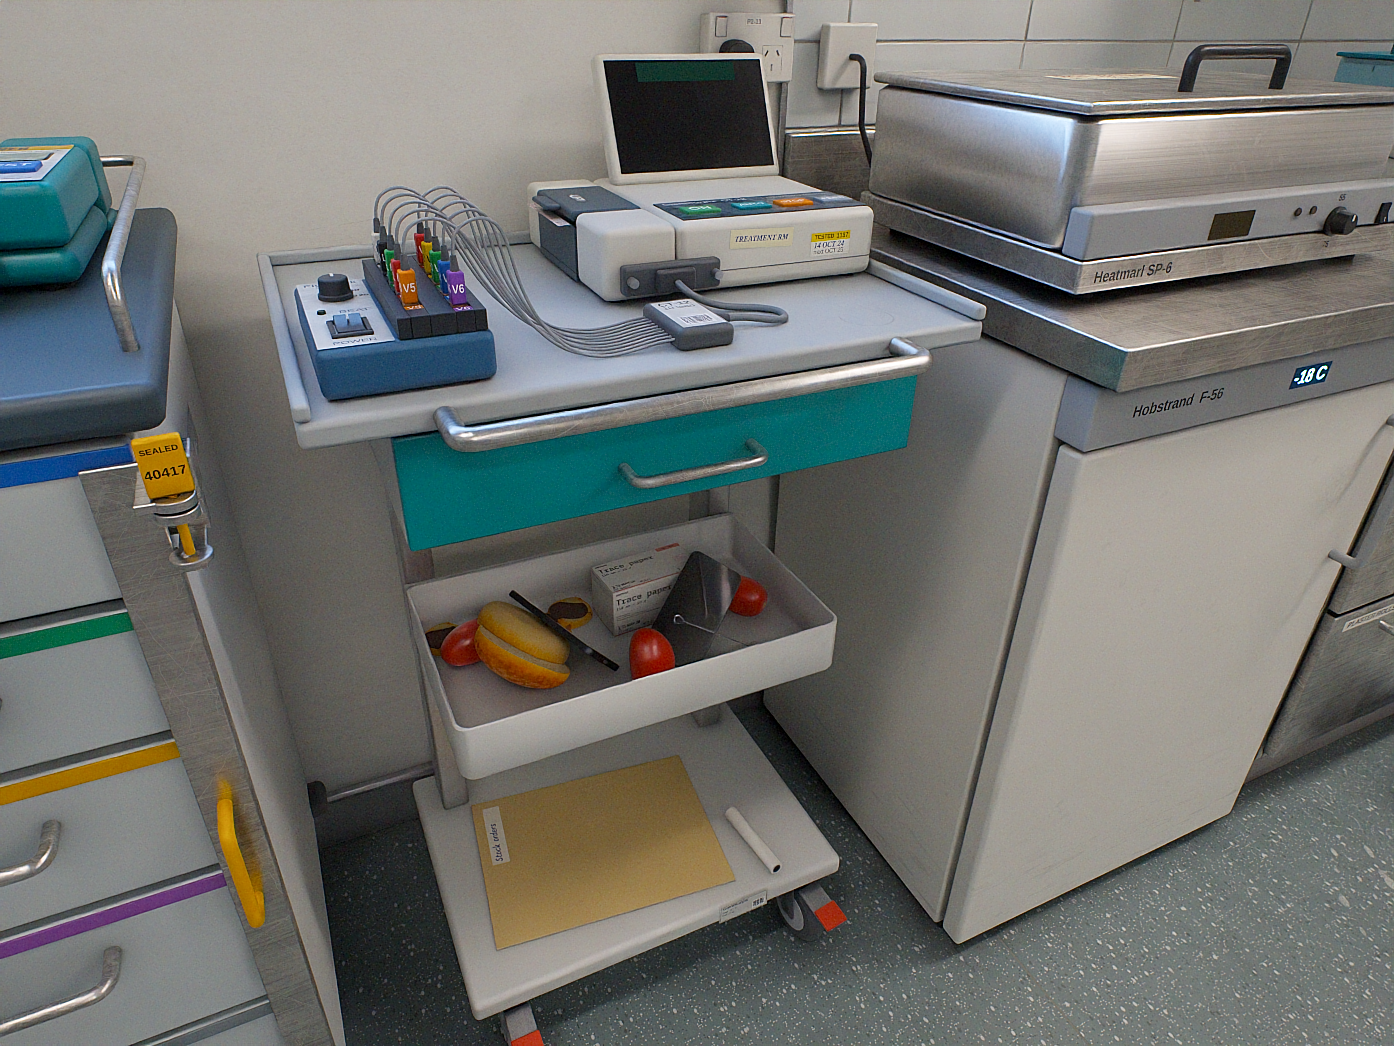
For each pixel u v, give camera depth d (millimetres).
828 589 1356
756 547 1191
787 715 1573
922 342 821
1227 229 926
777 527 1465
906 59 1226
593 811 1276
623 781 1326
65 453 507
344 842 1411
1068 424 872
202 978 722
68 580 538
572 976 1083
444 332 657
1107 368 803
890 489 1160
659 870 1193
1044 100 861
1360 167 1020
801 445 827
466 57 994
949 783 1173
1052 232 887
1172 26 1395
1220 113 895
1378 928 1318
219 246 974
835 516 1295
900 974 1240
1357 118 980
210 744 621
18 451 506
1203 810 1396
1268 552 1108
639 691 947
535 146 1068
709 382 742
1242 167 937
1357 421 1056
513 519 731
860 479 1218
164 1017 724
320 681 1275
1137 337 810
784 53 1112
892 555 1185
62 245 639
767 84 1156
